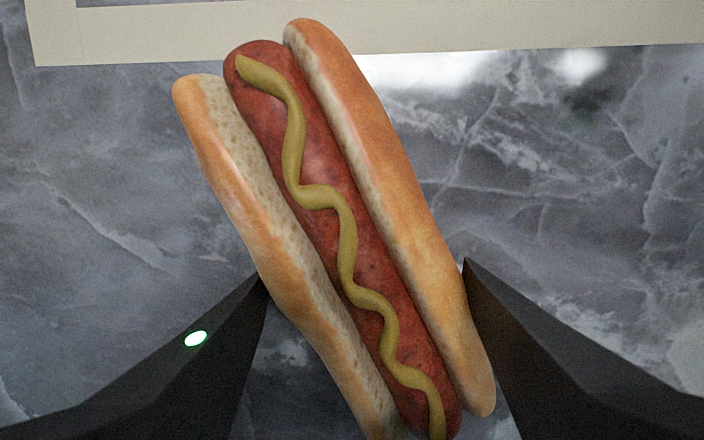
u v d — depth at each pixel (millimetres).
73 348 152
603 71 119
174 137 131
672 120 121
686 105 120
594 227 130
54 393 157
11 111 132
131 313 147
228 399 89
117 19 123
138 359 151
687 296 134
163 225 138
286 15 120
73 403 158
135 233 140
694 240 129
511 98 122
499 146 126
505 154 126
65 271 145
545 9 116
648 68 118
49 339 152
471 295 103
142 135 131
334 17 120
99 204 138
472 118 124
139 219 138
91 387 156
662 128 122
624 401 52
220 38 123
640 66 118
